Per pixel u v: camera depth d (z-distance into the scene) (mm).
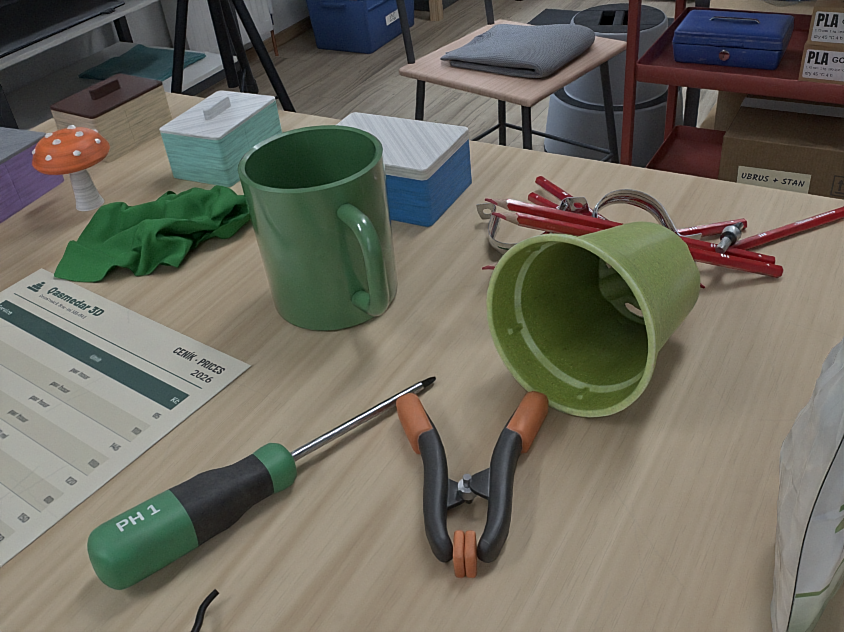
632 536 359
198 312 525
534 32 2017
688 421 409
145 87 733
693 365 441
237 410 448
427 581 351
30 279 575
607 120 2154
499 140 2470
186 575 365
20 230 635
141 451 429
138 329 515
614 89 2341
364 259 435
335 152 506
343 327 493
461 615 336
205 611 350
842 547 279
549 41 1943
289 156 503
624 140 1839
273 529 381
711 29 1735
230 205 589
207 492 370
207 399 456
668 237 431
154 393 465
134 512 361
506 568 352
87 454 431
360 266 474
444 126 605
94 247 599
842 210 533
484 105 2947
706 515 364
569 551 356
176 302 536
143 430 442
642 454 395
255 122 668
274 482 388
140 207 597
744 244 515
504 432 394
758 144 1697
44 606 360
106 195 668
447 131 597
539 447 405
